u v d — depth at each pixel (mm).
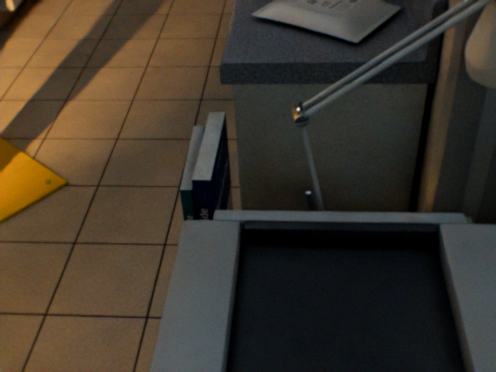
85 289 1917
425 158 1120
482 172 999
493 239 691
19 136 2588
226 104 2710
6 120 2688
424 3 1029
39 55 3150
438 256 708
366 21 1101
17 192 2280
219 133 865
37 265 2005
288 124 1110
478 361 571
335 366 602
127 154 2456
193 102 2735
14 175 2361
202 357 588
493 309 617
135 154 2453
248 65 1044
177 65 3004
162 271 1961
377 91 1057
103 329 1796
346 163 1154
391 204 1207
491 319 607
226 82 1067
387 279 685
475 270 657
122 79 2922
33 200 2241
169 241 2064
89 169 2391
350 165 1156
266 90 1071
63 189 2303
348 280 686
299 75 1048
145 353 1724
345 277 690
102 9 3560
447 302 657
